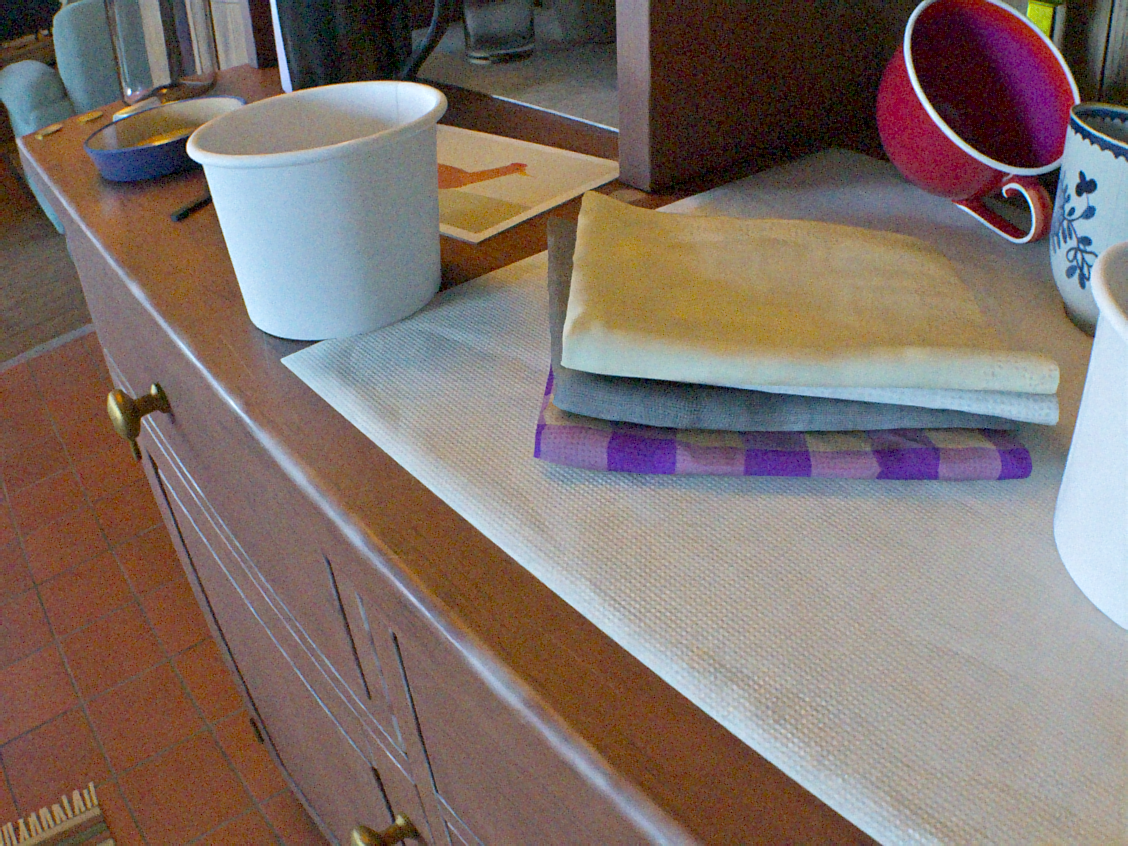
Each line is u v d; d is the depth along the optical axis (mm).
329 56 448
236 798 1086
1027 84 336
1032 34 317
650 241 285
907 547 193
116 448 1753
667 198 368
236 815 1064
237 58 808
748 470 210
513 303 293
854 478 210
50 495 1628
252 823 1055
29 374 2035
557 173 394
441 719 281
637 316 228
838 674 165
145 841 1019
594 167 399
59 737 1150
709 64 359
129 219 390
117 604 1383
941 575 185
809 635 174
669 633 177
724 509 207
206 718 1196
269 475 249
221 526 502
